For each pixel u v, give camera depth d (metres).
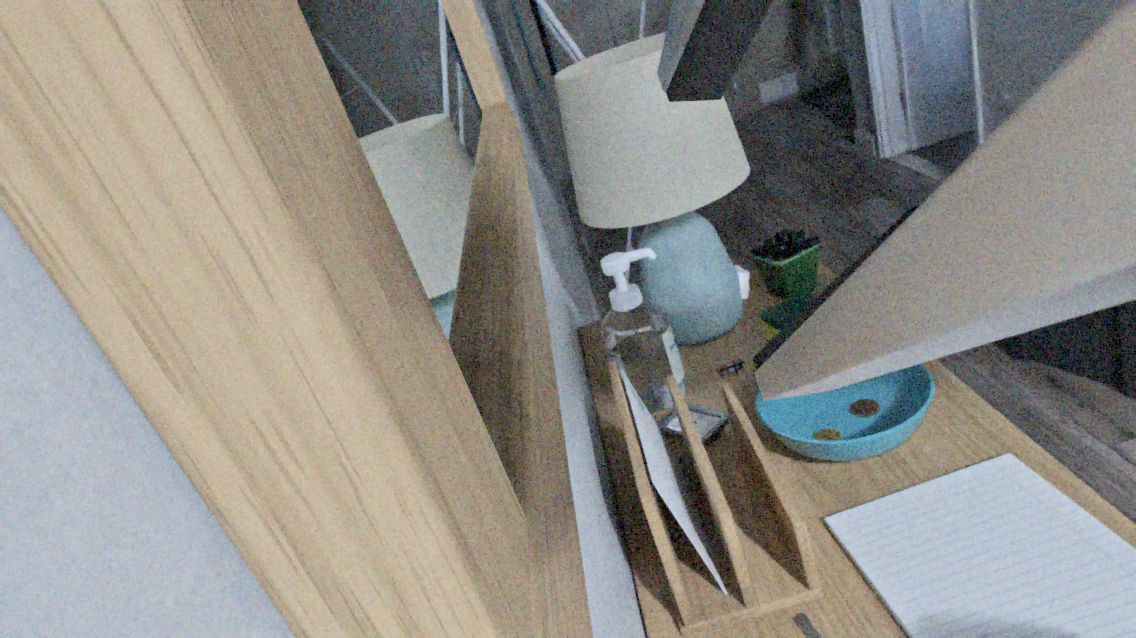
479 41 0.613
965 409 0.637
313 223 0.072
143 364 0.068
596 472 0.594
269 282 0.066
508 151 0.447
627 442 0.529
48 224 0.063
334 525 0.077
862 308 0.065
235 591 0.082
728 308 0.862
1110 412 1.683
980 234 0.051
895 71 3.349
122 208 0.062
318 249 0.071
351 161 0.092
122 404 0.074
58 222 0.063
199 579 0.077
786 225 3.183
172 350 0.068
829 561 0.541
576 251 3.444
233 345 0.068
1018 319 0.055
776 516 0.561
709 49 0.095
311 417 0.072
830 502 0.591
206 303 0.066
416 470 0.079
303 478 0.075
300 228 0.068
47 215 0.062
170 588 0.072
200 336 0.068
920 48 3.272
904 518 0.546
